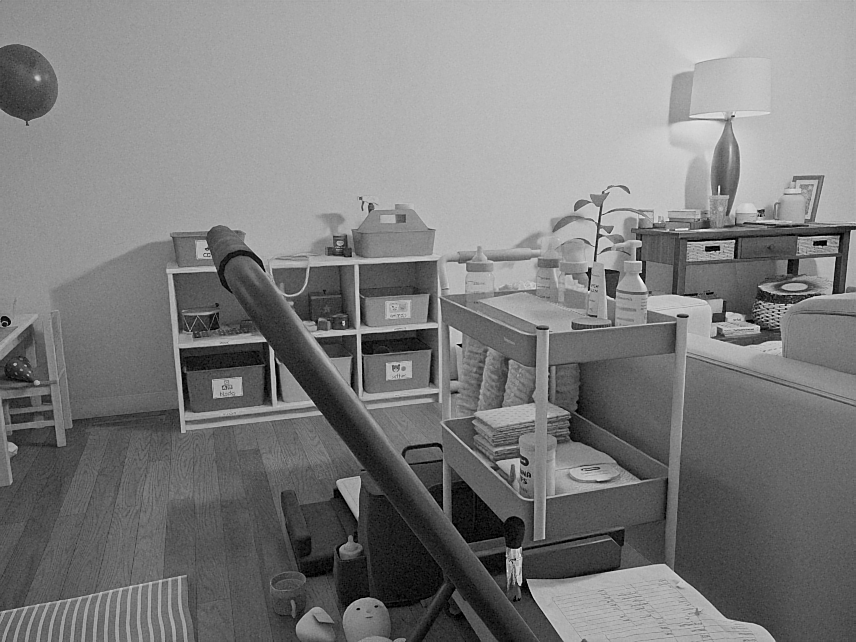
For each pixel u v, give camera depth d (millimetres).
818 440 1167
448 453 1564
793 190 3975
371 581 1749
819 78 4215
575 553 966
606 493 1245
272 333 438
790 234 3785
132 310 3225
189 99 3143
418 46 3423
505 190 3702
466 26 3480
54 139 3004
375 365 3277
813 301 1327
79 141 3035
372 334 3584
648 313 1339
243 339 3039
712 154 4071
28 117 2679
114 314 3203
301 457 2738
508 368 2036
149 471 2624
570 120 3748
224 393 3080
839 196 4426
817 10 4123
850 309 1260
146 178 3144
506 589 920
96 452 2819
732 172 3780
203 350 3332
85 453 2810
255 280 455
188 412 3076
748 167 4167
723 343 1482
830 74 4235
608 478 1315
